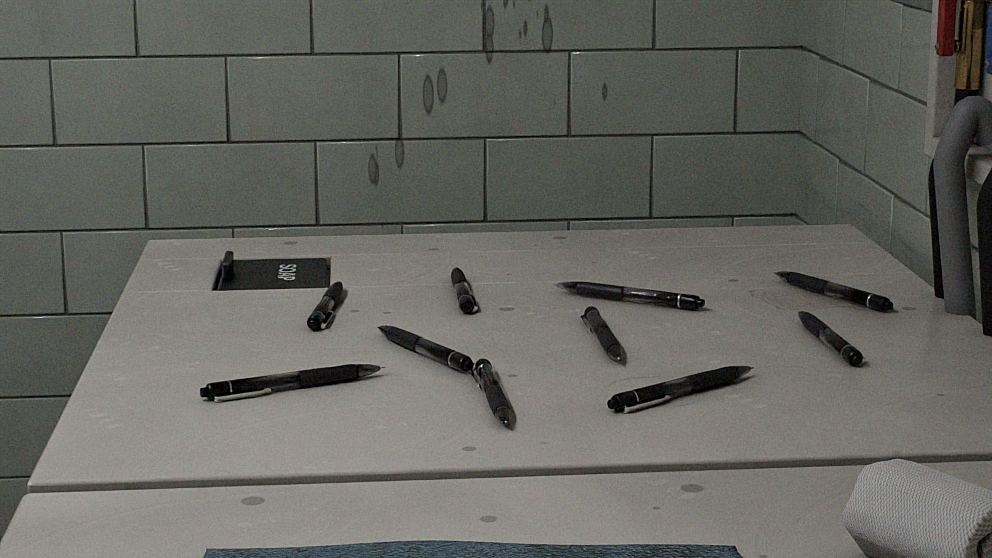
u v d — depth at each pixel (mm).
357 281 1586
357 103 2074
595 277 1596
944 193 1445
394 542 984
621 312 1478
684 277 1595
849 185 1911
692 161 2125
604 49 2084
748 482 1088
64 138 2055
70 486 1097
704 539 1000
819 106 2026
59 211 2076
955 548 901
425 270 1625
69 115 2049
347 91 2069
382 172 2097
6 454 2144
